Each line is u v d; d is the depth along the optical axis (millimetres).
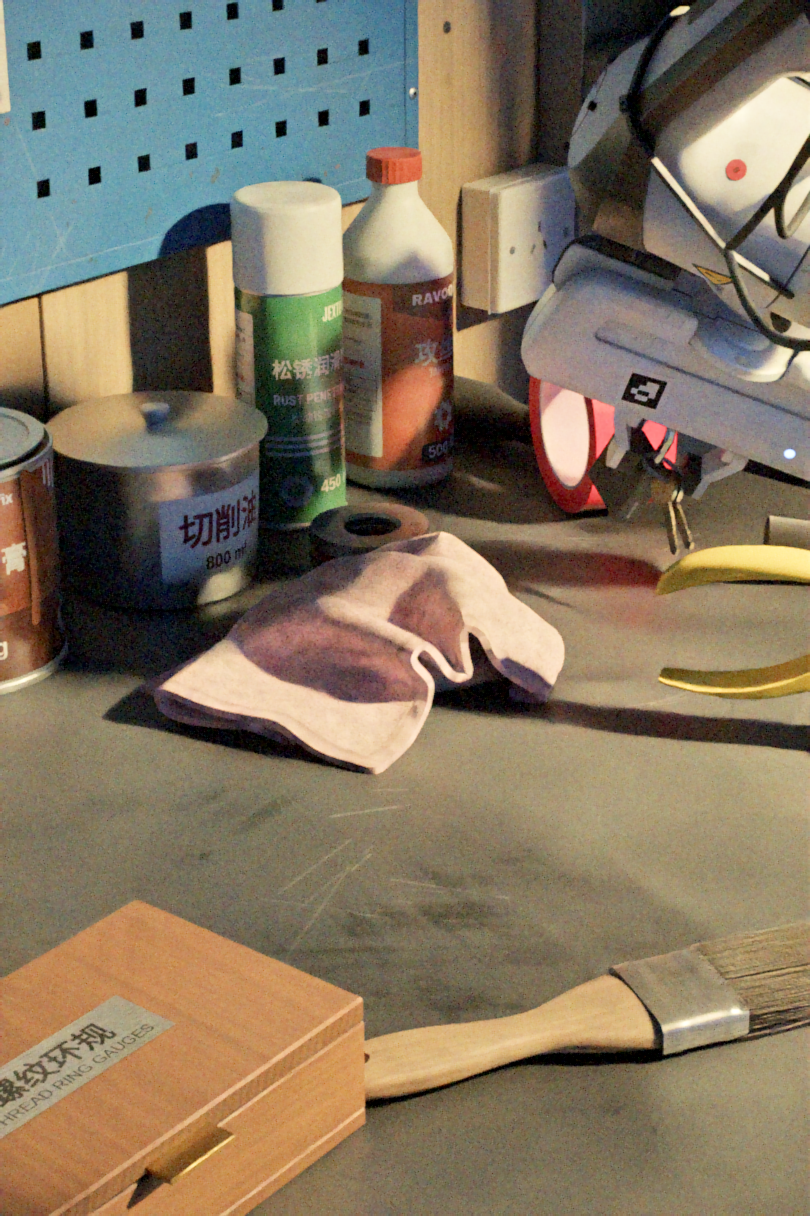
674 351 1226
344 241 1436
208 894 1037
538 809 1105
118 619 1305
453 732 1177
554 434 1468
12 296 1308
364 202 1543
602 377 1240
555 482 1455
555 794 1118
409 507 1454
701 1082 907
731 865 1056
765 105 1029
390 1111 892
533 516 1439
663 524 1426
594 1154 866
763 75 933
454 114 1589
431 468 1478
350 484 1491
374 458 1469
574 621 1298
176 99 1363
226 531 1310
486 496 1470
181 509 1288
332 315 1381
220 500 1298
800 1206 838
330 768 1144
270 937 1005
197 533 1298
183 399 1367
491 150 1629
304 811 1105
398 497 1470
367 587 1238
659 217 1041
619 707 1201
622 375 1238
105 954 889
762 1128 880
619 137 1022
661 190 1030
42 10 1271
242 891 1039
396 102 1509
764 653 1258
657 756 1152
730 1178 853
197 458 1278
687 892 1035
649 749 1159
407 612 1227
